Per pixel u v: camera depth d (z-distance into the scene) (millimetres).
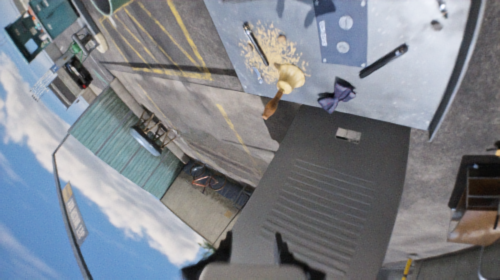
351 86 469
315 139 722
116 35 2941
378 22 325
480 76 733
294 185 625
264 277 143
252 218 592
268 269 156
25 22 2110
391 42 337
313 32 424
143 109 6135
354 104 515
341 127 720
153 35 2299
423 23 271
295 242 500
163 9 1812
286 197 605
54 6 2322
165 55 2528
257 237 544
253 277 142
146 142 5456
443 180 1480
